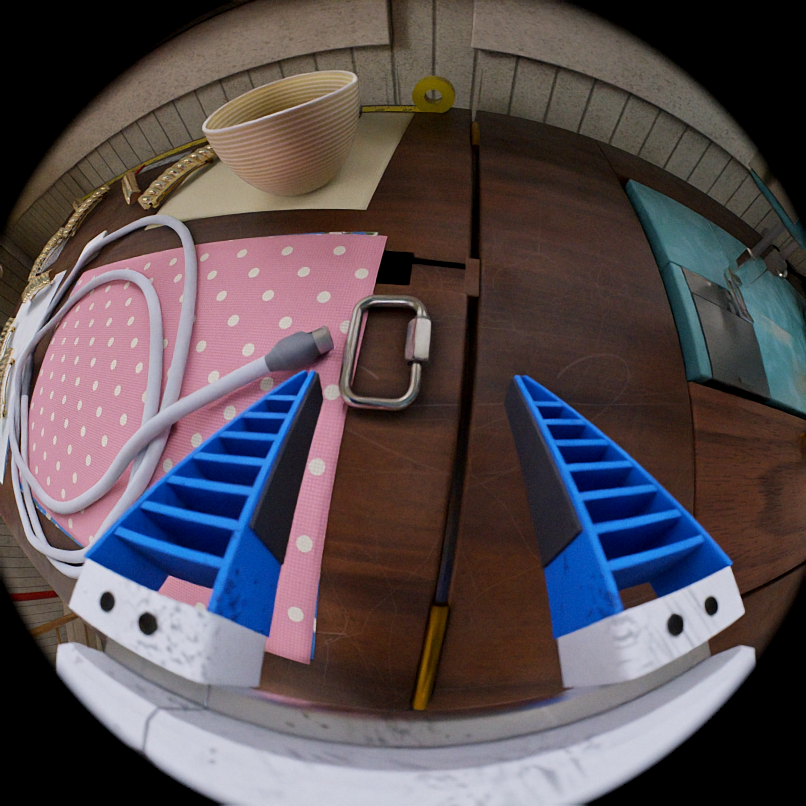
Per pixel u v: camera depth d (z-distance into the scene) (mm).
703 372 114
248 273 141
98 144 185
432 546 104
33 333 154
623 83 129
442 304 131
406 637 94
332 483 110
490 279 134
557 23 95
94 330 141
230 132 91
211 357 127
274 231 151
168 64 120
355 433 116
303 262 140
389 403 112
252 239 149
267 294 136
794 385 108
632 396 116
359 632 95
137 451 104
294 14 108
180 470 58
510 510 106
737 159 122
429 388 120
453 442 114
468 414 124
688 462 106
